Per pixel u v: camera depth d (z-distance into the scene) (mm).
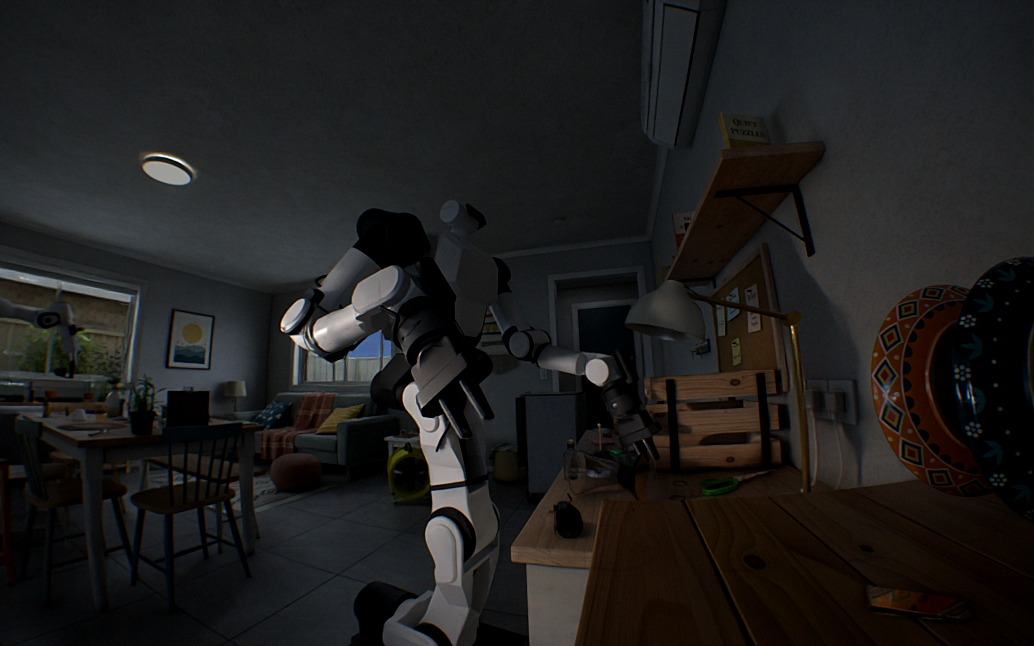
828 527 230
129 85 1173
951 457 188
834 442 593
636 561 229
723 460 802
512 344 1014
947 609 108
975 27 211
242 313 4414
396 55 1359
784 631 134
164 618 934
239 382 4052
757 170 624
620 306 5071
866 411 496
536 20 1238
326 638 1029
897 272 411
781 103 666
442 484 804
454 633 733
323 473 3378
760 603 160
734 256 1136
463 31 1273
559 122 1868
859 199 476
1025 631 77
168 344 3389
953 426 190
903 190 377
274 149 1870
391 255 758
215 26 1042
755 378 813
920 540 176
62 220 2123
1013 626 83
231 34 1096
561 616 462
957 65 247
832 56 459
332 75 1416
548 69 1496
